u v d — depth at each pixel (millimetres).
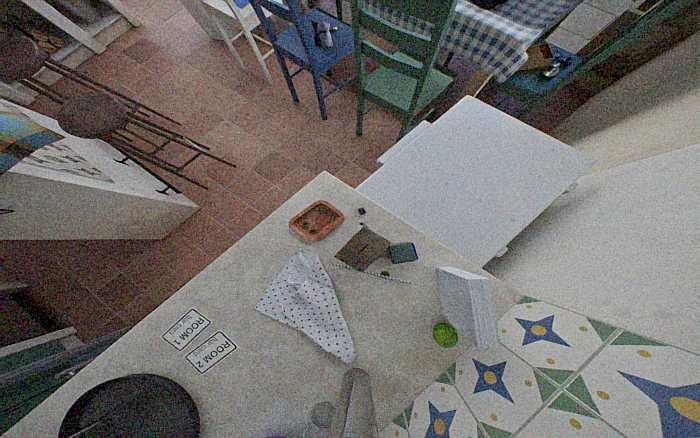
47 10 1400
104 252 1427
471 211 499
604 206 454
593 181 563
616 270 321
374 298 413
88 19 1602
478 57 789
